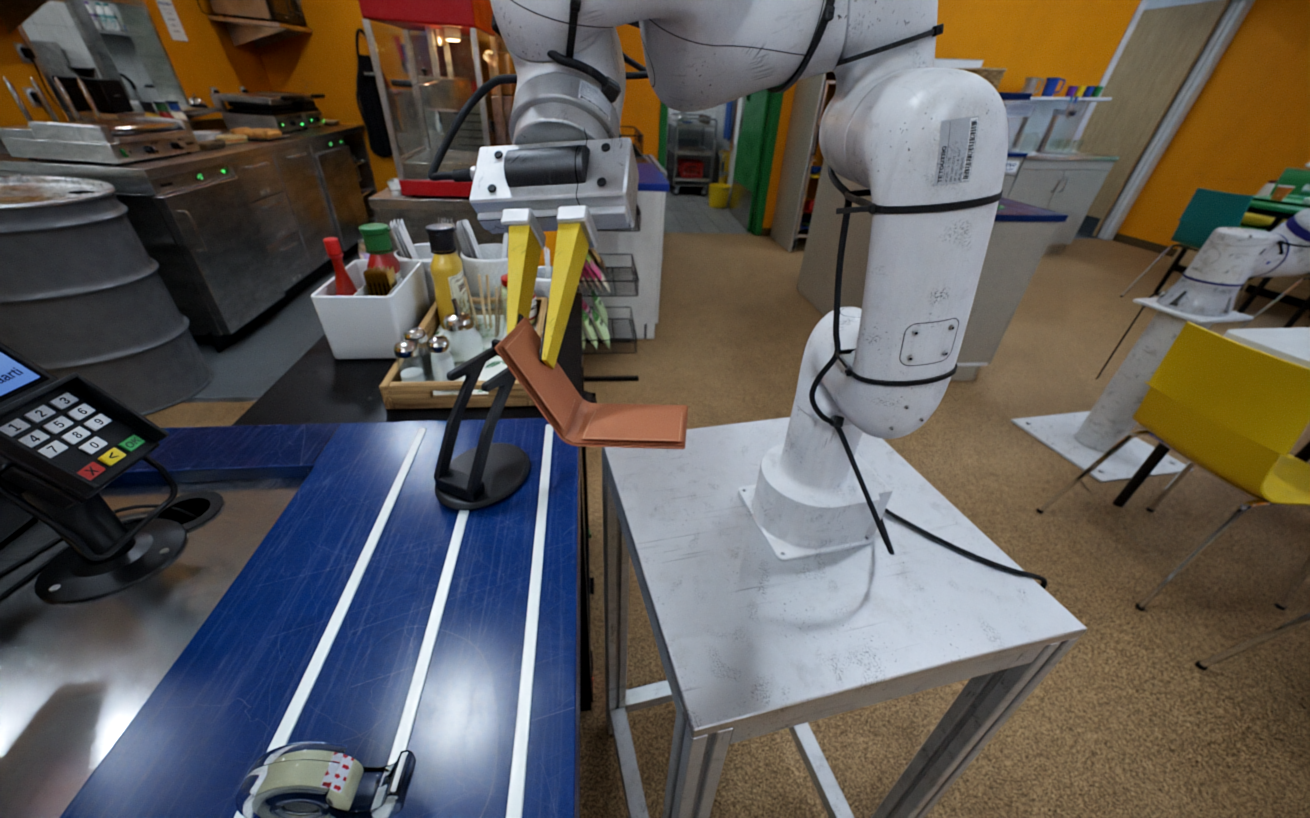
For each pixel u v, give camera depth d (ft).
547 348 1.017
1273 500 4.691
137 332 7.144
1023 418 8.426
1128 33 15.733
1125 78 18.640
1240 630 5.306
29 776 1.286
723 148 21.331
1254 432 4.587
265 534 1.924
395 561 1.765
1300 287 13.507
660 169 11.337
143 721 1.326
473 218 7.150
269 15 12.087
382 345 3.091
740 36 1.123
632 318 9.323
